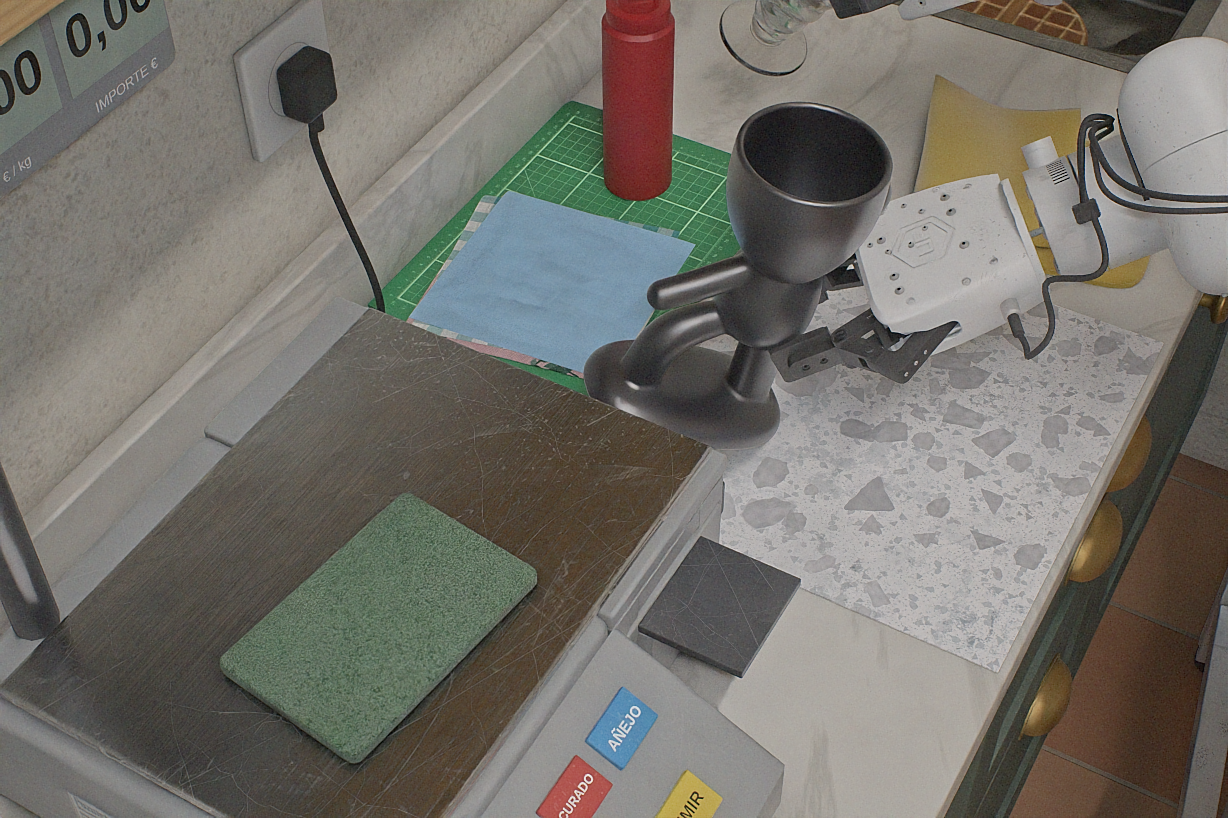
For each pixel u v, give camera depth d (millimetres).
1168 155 939
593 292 1298
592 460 1013
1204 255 930
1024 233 1025
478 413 1040
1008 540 1137
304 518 983
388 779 864
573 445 1021
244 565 960
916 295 1035
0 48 745
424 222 1330
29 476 1052
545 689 918
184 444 1150
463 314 1283
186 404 1135
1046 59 1516
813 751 1027
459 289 1302
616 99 1311
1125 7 1884
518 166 1412
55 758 897
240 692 901
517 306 1288
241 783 863
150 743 880
